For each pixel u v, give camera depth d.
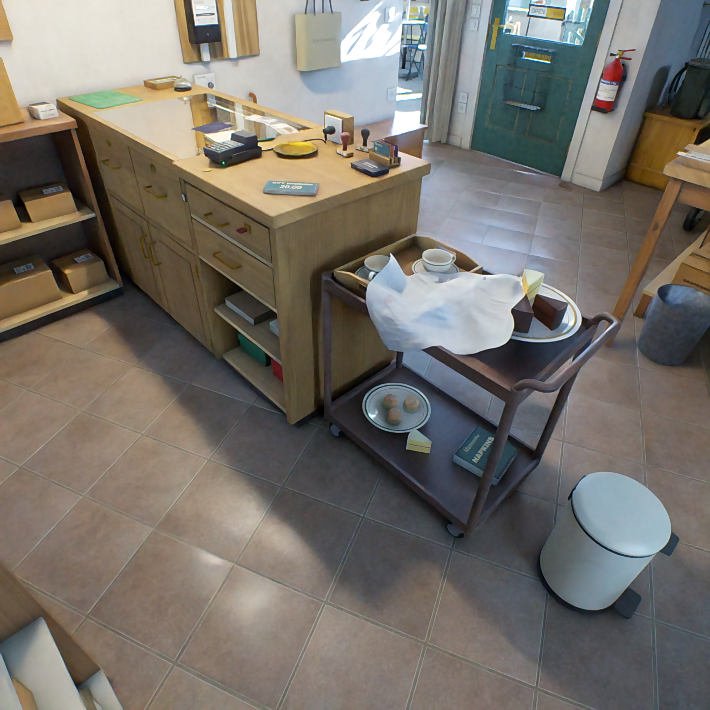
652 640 1.353
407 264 1.540
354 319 1.785
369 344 1.938
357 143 1.761
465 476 1.622
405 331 1.264
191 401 2.021
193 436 1.879
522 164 4.338
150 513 1.620
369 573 1.488
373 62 3.415
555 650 1.330
